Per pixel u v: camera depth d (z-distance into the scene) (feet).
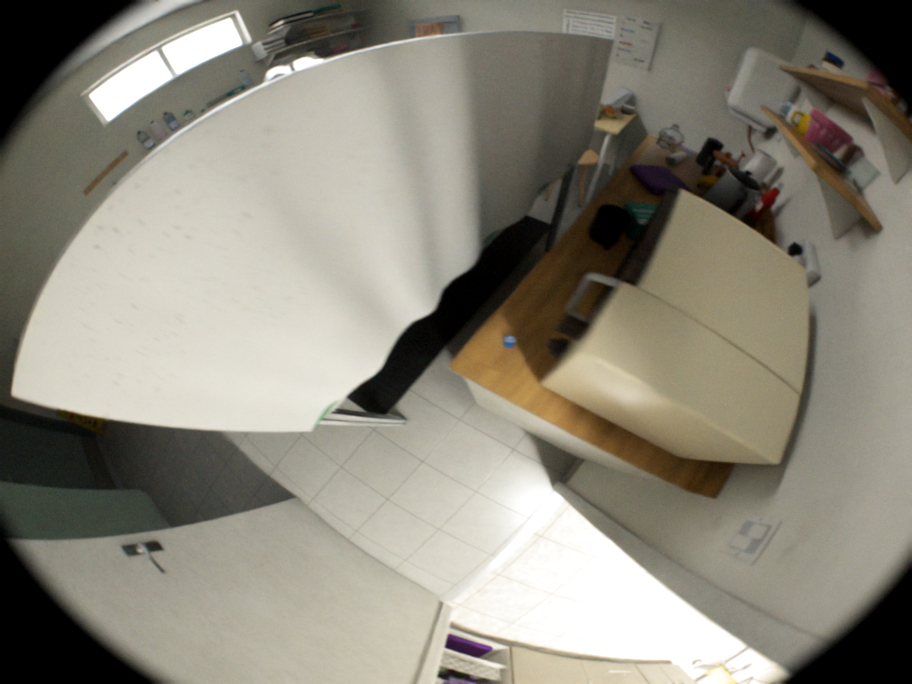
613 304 1.008
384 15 3.458
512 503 3.907
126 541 0.788
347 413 2.561
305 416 1.786
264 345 1.092
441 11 3.147
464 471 4.168
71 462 2.548
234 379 1.048
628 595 2.856
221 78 3.049
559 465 4.104
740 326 0.934
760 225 2.256
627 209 2.043
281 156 0.637
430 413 4.570
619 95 4.121
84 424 3.750
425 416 4.554
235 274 0.763
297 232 0.883
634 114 4.452
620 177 2.536
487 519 3.819
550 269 2.078
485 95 1.100
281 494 4.042
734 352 0.894
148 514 3.117
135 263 0.442
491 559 3.503
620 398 1.124
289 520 3.228
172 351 0.699
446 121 1.046
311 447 4.406
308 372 1.489
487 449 4.290
